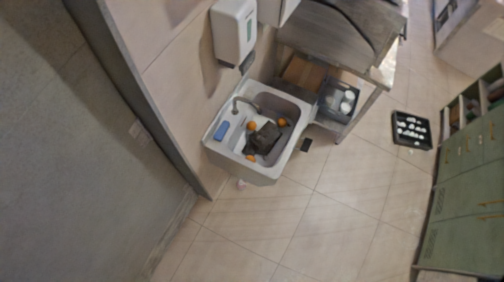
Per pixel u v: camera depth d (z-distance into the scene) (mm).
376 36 982
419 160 1905
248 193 1782
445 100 2215
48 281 523
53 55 345
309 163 1887
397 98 2182
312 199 1768
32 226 425
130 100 608
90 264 711
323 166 1878
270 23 829
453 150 1632
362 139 1983
